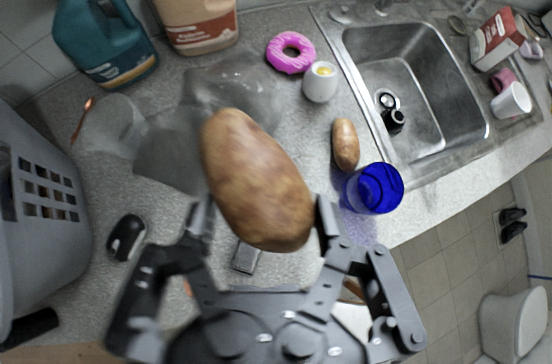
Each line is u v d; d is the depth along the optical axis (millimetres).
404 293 98
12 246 185
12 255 181
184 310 399
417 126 678
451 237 1383
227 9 386
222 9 380
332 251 119
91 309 381
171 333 1185
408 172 468
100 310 383
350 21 520
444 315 1290
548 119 550
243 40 498
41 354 1042
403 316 89
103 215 416
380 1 503
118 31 348
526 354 829
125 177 432
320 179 455
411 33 600
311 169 458
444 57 569
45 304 369
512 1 619
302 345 75
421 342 78
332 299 93
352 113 483
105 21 328
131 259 407
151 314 100
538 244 1283
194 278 98
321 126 474
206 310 87
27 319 288
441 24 566
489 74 551
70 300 379
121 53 370
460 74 540
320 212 146
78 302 380
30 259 213
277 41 463
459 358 1234
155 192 432
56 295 377
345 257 116
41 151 300
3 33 251
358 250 125
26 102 440
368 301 115
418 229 451
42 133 433
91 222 412
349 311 564
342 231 136
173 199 432
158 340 87
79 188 408
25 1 232
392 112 596
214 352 78
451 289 1323
